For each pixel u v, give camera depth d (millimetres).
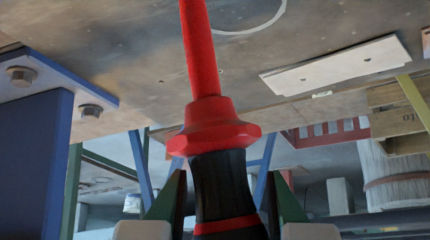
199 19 170
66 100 384
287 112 1918
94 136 510
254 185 3747
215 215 155
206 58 167
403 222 1412
